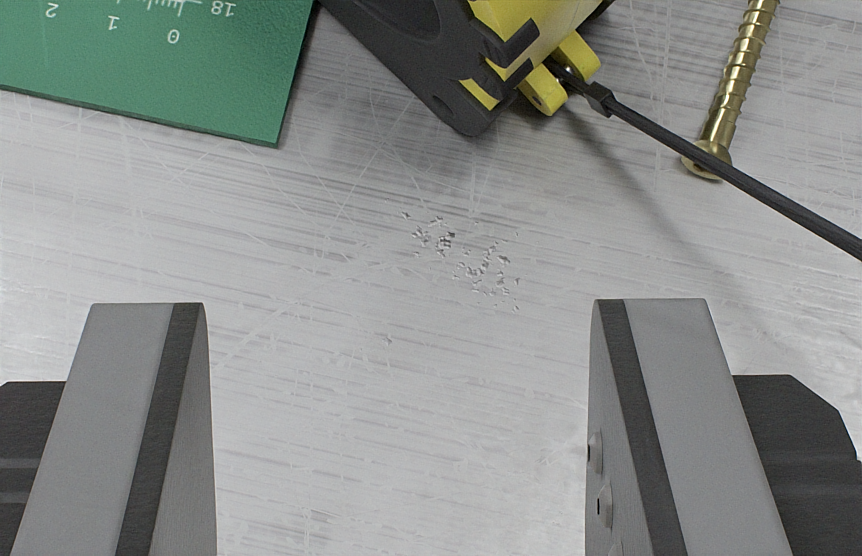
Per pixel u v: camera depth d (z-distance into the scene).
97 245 0.339
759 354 0.333
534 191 0.340
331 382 0.333
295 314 0.335
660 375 0.123
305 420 0.331
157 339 0.127
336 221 0.339
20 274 0.338
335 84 0.345
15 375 0.333
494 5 0.284
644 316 0.130
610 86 0.344
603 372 0.129
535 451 0.329
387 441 0.330
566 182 0.340
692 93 0.344
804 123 0.342
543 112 0.338
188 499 0.124
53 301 0.336
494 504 0.327
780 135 0.342
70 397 0.120
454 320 0.335
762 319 0.334
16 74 0.343
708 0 0.348
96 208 0.340
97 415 0.118
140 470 0.112
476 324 0.335
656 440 0.115
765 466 0.121
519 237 0.338
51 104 0.345
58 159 0.342
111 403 0.120
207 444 0.137
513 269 0.337
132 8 0.346
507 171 0.341
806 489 0.119
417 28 0.321
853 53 0.345
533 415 0.331
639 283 0.336
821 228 0.298
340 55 0.346
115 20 0.345
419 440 0.330
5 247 0.339
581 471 0.329
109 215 0.340
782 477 0.120
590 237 0.338
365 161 0.342
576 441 0.330
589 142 0.342
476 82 0.311
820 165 0.341
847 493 0.119
